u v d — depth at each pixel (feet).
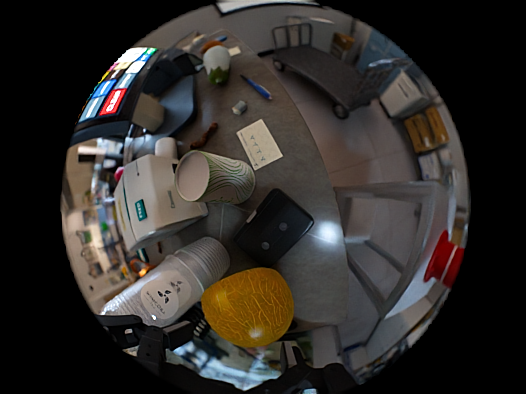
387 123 2.518
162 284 0.298
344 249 0.614
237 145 0.676
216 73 0.509
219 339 3.833
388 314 0.450
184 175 0.370
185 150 0.754
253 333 0.287
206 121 0.702
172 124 0.687
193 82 0.643
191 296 0.384
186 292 0.365
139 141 0.919
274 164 0.648
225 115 0.672
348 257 1.904
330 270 0.640
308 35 1.322
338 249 0.621
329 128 3.120
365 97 1.894
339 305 0.643
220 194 0.427
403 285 0.473
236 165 0.511
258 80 0.603
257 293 0.399
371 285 1.021
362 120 2.804
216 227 0.752
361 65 1.727
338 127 3.052
